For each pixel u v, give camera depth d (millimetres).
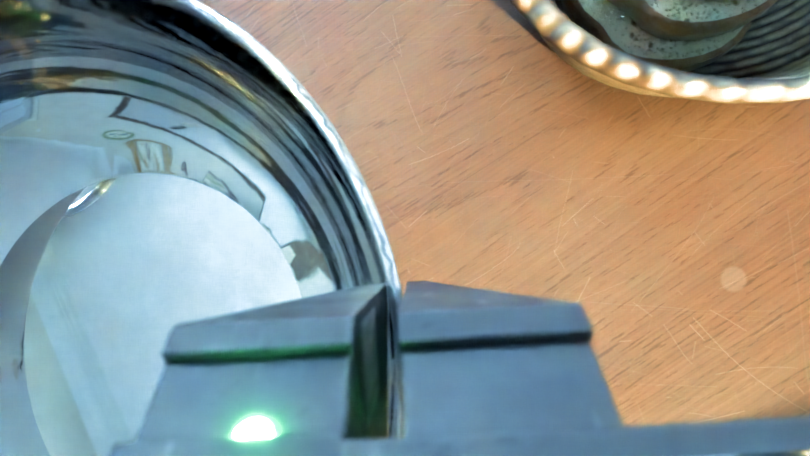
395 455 58
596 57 206
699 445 56
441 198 285
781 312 271
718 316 272
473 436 59
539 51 285
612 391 274
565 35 206
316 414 66
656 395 272
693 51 258
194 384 71
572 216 280
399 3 291
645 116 280
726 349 271
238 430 65
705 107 278
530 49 286
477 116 286
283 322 76
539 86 284
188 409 68
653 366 273
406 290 124
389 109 289
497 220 282
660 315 274
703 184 276
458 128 286
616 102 281
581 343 72
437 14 290
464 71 287
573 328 72
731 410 270
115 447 60
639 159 279
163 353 73
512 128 284
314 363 73
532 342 73
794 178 274
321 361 73
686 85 202
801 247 272
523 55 286
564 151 282
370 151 288
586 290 277
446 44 289
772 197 274
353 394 75
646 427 58
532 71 285
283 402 68
